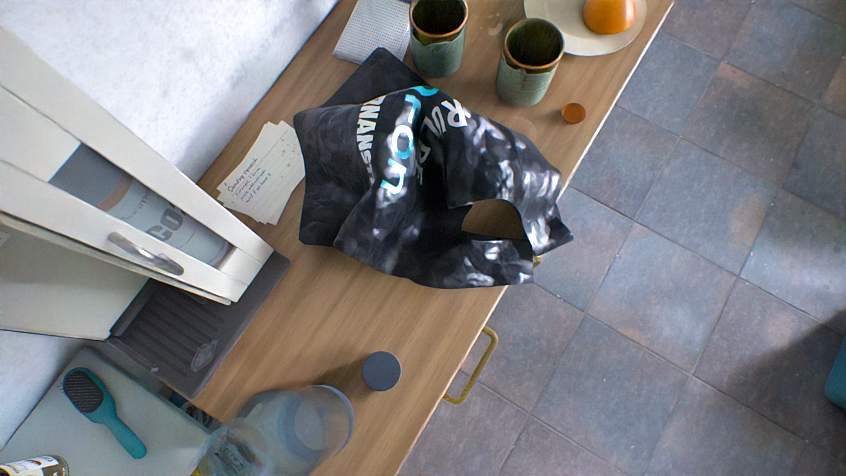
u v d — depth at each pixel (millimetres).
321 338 573
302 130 602
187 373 549
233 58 573
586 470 1353
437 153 583
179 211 424
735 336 1436
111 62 438
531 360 1434
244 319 563
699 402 1391
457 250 564
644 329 1448
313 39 680
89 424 579
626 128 1618
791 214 1527
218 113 601
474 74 658
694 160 1583
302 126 601
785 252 1496
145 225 393
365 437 543
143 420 578
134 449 560
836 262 1484
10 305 417
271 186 620
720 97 1639
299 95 657
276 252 584
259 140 638
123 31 433
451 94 651
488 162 534
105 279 504
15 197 258
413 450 1379
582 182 1573
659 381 1409
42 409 585
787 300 1459
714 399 1392
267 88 662
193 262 441
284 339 574
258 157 631
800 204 1535
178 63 506
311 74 665
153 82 490
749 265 1489
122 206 358
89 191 326
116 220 331
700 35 1702
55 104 251
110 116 283
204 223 424
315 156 604
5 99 228
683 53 1686
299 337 574
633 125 1620
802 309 1451
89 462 568
